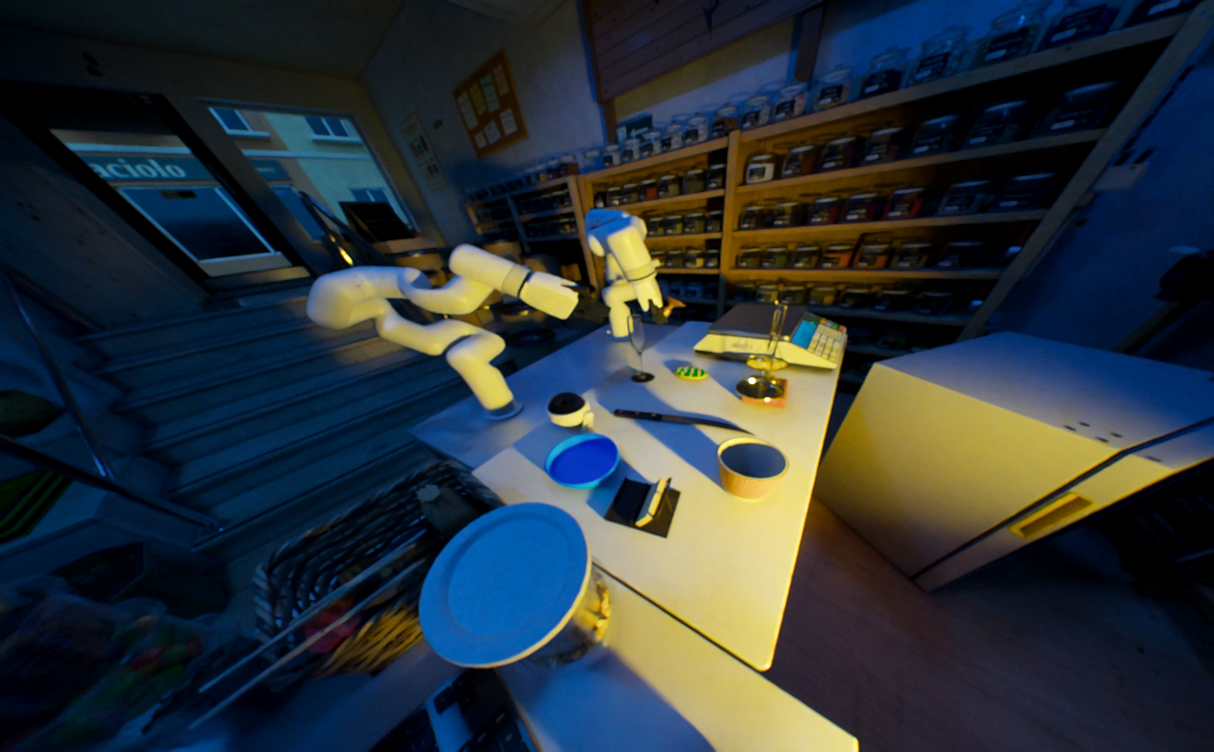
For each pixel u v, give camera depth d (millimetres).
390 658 348
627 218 668
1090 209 1128
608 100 1842
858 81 1207
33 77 2352
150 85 2681
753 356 901
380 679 346
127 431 1402
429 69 2736
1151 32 760
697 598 383
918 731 688
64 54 2398
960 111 1156
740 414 709
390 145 3901
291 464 1534
